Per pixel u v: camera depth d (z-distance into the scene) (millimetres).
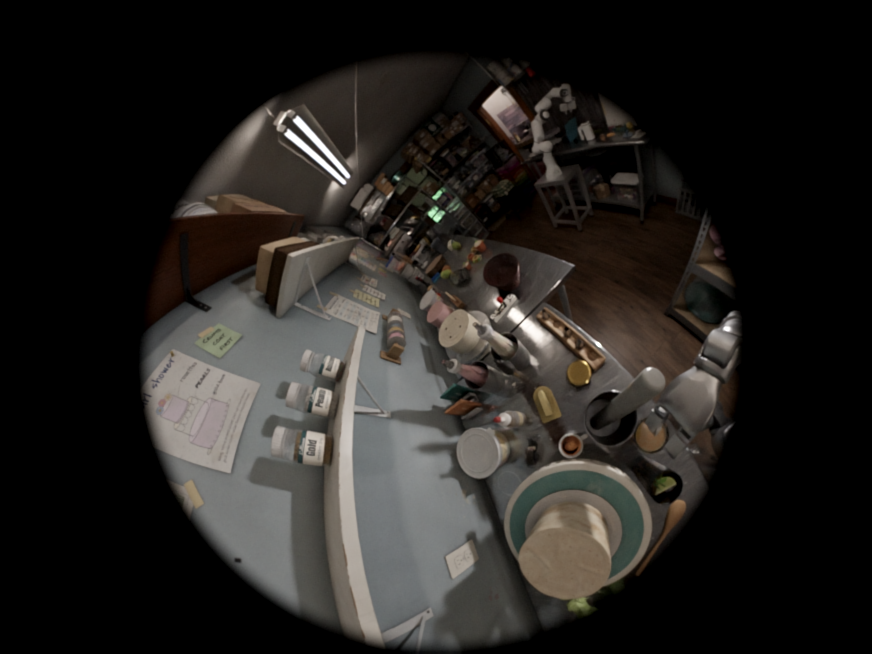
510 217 2310
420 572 156
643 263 639
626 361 712
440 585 139
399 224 2489
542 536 124
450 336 748
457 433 611
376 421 422
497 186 1777
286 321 398
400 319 789
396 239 1934
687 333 341
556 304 1308
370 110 394
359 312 750
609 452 231
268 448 179
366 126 552
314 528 136
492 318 695
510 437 469
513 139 1165
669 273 446
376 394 494
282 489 149
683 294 332
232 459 109
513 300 649
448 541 248
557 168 776
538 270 596
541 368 477
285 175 396
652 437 128
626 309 767
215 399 132
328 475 182
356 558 69
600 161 522
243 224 212
